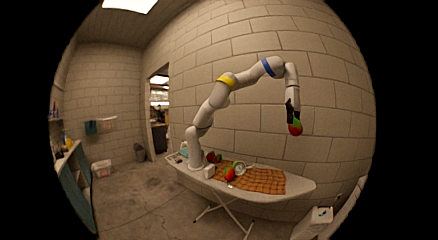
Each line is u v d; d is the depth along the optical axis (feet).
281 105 2.061
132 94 6.729
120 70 5.303
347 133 0.878
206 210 3.070
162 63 4.648
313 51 1.218
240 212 3.029
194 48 3.284
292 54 1.624
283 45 1.686
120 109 5.936
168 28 4.250
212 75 3.026
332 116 1.238
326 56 0.988
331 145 1.272
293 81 1.082
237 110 2.734
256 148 2.547
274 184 1.446
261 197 1.219
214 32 2.703
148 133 6.875
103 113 4.622
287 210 1.933
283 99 2.014
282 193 1.163
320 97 1.415
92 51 2.229
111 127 5.103
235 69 2.579
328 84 1.192
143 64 6.561
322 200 1.138
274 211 2.219
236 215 2.897
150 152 7.081
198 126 1.995
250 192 1.386
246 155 2.737
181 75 3.826
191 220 2.674
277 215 2.130
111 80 4.818
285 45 1.654
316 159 1.558
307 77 1.543
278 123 2.154
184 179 4.733
